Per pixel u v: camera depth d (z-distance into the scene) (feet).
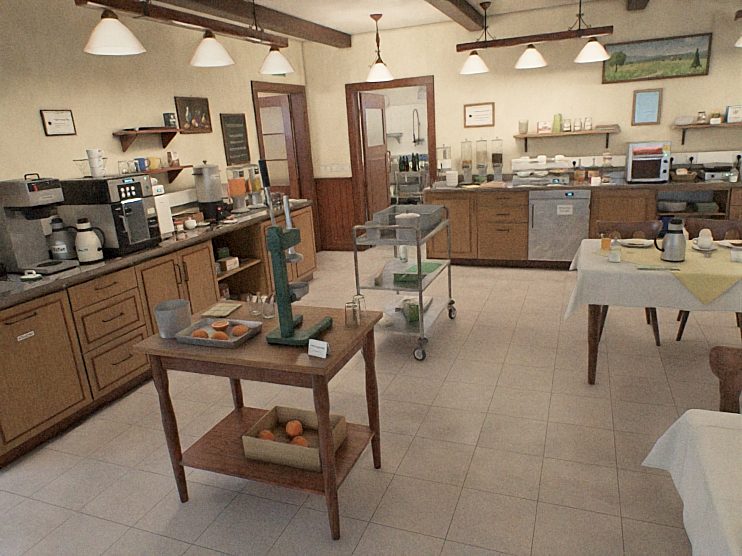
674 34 17.004
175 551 7.002
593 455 8.379
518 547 6.688
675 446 5.186
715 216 17.400
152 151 14.388
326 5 15.624
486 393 10.493
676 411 9.431
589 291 9.779
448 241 13.853
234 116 17.610
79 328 10.171
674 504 7.232
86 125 12.455
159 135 14.601
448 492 7.765
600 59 16.393
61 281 9.706
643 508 7.198
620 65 17.741
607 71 17.926
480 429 9.288
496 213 18.648
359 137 22.229
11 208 9.907
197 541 7.150
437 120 20.499
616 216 17.273
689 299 9.222
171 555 6.939
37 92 11.314
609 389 10.329
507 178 20.083
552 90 18.745
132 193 11.414
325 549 6.865
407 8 16.771
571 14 17.881
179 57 15.194
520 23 18.515
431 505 7.525
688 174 16.792
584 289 9.800
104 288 10.527
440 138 20.652
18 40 10.893
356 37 20.730
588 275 9.735
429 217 12.430
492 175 20.253
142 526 7.498
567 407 9.797
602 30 15.695
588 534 6.818
